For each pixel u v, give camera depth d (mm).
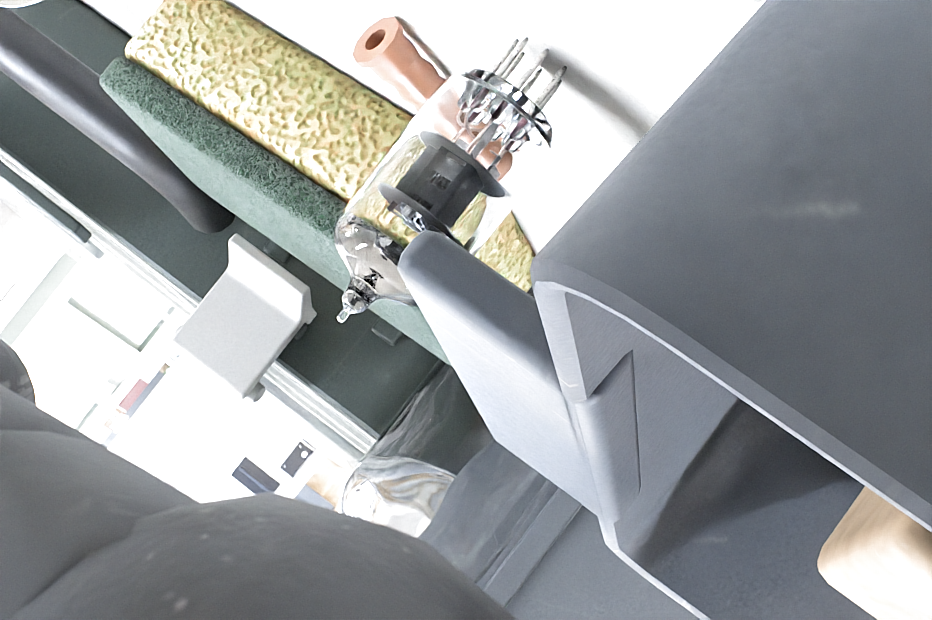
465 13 223
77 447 54
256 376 405
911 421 88
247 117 307
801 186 94
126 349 3862
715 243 93
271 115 306
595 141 235
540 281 102
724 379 91
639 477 213
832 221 93
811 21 99
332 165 298
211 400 6802
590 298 96
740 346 91
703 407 222
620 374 141
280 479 6683
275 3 295
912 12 97
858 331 90
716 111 99
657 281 93
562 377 131
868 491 226
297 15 292
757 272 92
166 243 426
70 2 450
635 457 190
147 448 6774
